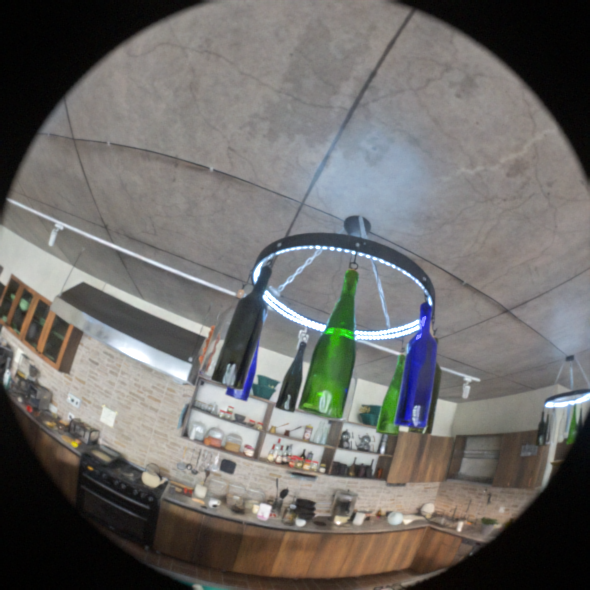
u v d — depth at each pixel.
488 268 1.041
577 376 1.770
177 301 2.624
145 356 2.004
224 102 0.698
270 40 0.482
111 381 2.571
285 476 2.788
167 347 2.155
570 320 1.088
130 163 1.009
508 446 2.236
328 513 2.716
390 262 0.661
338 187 0.937
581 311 0.974
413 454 2.969
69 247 2.213
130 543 1.478
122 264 2.169
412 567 2.013
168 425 2.628
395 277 1.329
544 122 0.400
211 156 0.925
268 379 2.899
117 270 2.356
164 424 2.615
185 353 2.203
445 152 0.668
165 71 0.581
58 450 1.587
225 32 0.459
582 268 0.748
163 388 2.763
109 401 2.479
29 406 1.629
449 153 0.665
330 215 1.058
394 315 1.686
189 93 0.669
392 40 0.412
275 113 0.715
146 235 1.587
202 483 2.258
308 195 1.011
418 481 2.843
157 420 2.608
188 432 2.661
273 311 2.089
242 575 1.712
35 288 2.497
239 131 0.801
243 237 1.368
